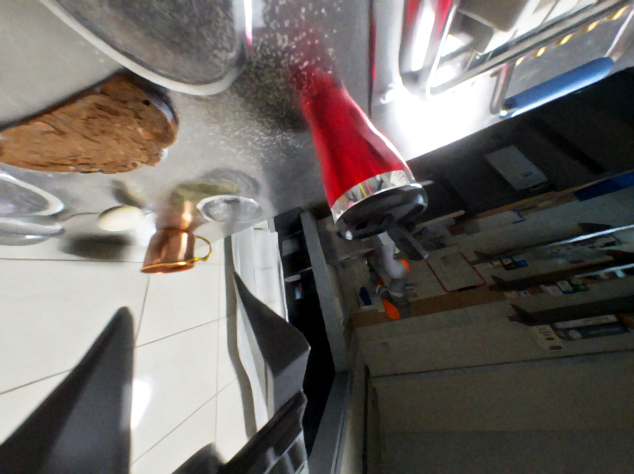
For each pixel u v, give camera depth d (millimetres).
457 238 2209
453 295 2027
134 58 98
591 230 1744
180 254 316
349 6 119
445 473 1382
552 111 1241
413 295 2115
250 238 707
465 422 1665
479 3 104
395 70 162
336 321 1637
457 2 109
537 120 1320
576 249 1643
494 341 1777
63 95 123
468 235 2006
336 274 2478
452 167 2158
